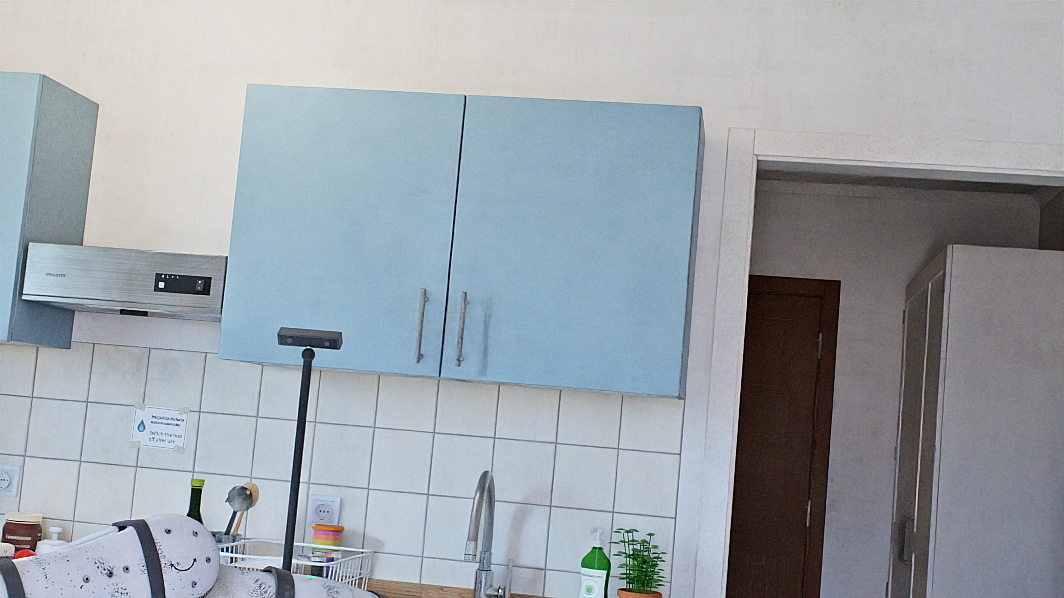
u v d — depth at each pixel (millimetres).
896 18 3436
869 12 3447
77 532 3605
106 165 3699
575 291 3157
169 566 1257
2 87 3416
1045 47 3376
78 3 3760
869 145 3402
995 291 4875
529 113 3216
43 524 3620
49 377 3660
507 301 3178
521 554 3432
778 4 3482
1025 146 3347
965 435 4839
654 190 3155
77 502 3613
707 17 3505
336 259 3247
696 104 3486
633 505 3405
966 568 4793
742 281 3412
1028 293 4859
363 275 3233
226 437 3573
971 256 4900
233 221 3293
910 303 5979
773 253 6274
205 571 1280
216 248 3630
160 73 3704
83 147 3648
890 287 6184
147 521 1271
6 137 3401
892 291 6181
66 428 3638
